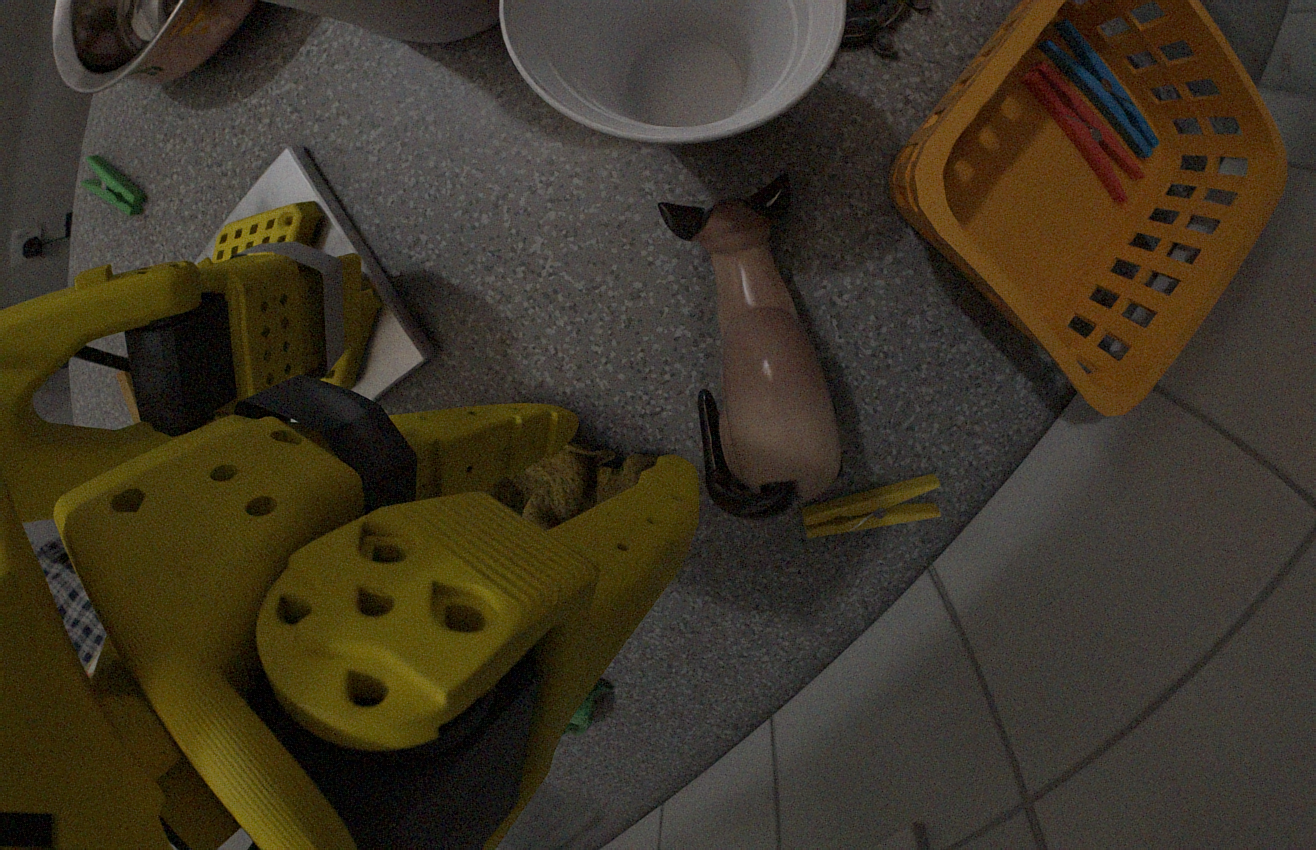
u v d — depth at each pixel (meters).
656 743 0.400
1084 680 0.160
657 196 0.201
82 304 0.082
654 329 0.234
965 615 0.241
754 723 0.376
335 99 0.176
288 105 0.175
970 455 0.248
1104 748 0.140
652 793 0.444
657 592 0.088
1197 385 0.143
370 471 0.073
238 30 0.145
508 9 0.086
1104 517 0.179
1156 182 0.143
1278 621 0.089
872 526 0.265
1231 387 0.125
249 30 0.147
